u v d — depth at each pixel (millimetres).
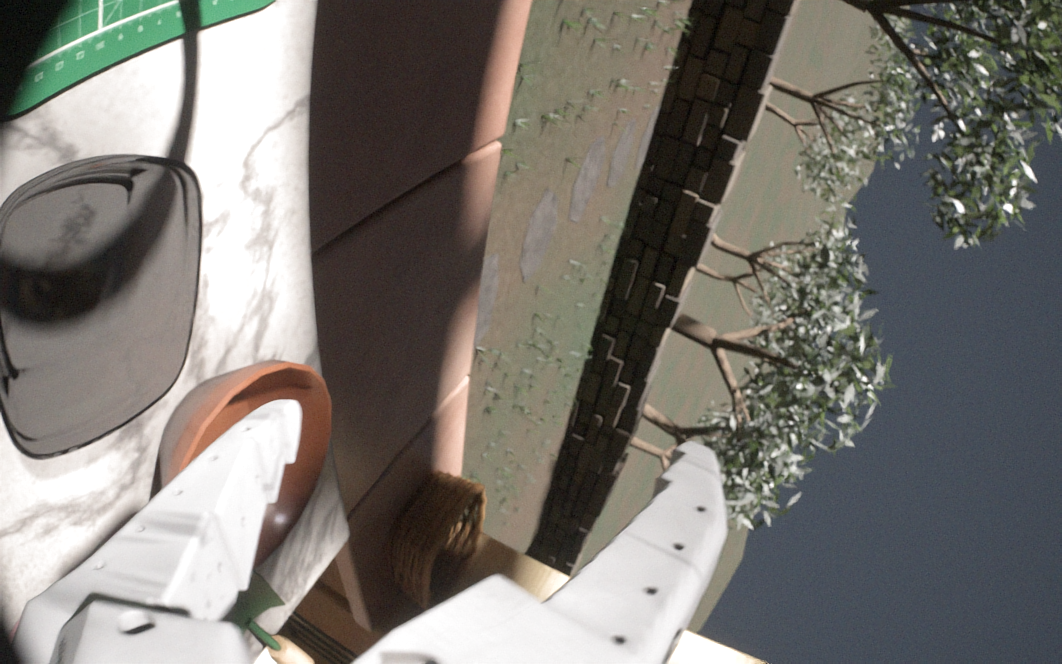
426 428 704
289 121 263
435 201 495
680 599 74
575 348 5126
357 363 488
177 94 182
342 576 681
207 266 252
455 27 386
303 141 282
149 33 147
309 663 492
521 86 2077
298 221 311
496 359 3288
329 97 306
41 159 125
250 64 215
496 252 2631
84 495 203
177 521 66
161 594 53
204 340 270
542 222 2999
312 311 365
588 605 69
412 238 488
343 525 533
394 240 461
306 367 298
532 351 3909
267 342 329
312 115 301
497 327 3081
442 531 707
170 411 259
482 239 625
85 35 116
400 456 663
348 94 321
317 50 274
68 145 136
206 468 78
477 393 3225
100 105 143
